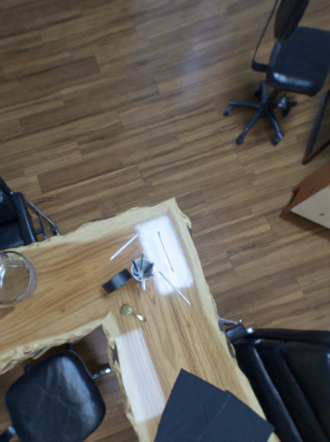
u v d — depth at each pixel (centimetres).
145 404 81.5
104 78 195.8
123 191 178.4
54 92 194.1
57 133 187.7
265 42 198.7
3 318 87.2
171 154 183.3
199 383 82.3
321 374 67.6
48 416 110.1
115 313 87.1
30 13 206.3
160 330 85.8
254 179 178.8
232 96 191.3
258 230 171.8
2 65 198.4
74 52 200.1
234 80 193.7
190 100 191.3
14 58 199.5
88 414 109.7
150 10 205.8
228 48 198.6
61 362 114.1
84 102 192.3
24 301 88.2
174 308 87.1
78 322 86.7
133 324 86.3
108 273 89.7
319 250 168.6
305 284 164.5
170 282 88.1
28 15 206.0
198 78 194.6
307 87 140.5
